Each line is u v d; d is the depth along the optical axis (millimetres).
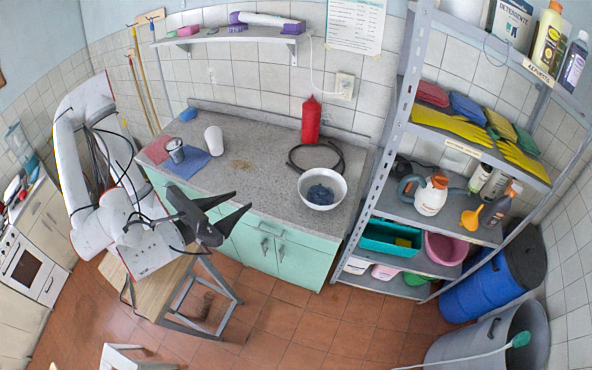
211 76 1120
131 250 337
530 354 342
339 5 669
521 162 443
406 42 665
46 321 757
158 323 539
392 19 631
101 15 971
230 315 1188
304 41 832
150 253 360
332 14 706
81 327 912
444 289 1056
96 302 1133
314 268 1071
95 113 441
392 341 1132
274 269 1299
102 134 474
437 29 577
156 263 368
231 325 1245
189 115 1208
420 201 758
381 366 1009
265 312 1326
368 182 1212
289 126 1150
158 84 1304
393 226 1085
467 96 685
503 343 414
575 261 350
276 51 906
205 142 1083
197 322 1229
